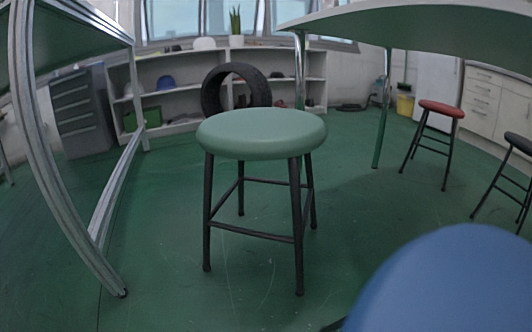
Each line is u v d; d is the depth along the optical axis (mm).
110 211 569
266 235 480
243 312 473
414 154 1228
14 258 427
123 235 719
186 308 473
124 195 981
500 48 214
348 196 936
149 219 821
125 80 1770
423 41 503
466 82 1377
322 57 2165
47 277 433
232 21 1772
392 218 766
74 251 590
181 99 2087
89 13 426
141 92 1702
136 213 852
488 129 1246
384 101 981
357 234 714
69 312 352
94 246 399
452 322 66
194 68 2000
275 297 515
